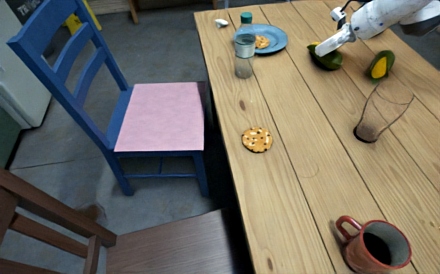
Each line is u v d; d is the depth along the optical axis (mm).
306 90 799
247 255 777
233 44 972
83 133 1709
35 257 1228
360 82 815
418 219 538
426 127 691
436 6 635
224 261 769
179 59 2188
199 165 1139
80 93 910
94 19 2487
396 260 435
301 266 491
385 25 658
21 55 688
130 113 1169
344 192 583
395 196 571
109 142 1067
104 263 1200
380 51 915
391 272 479
